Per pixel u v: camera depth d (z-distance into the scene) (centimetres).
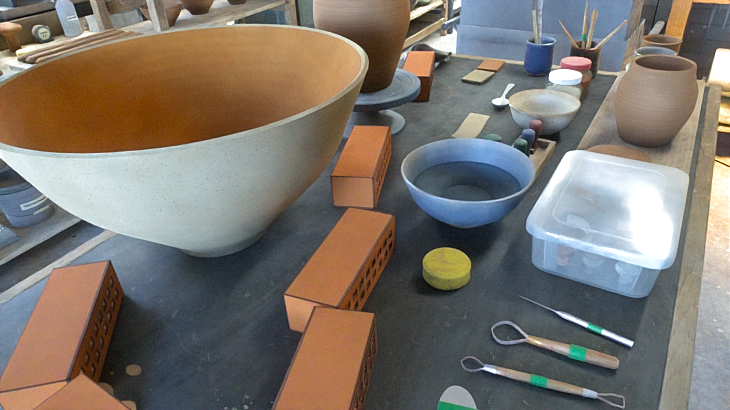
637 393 58.4
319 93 90.5
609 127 111.7
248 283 78.0
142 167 54.5
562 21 182.5
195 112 98.6
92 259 85.2
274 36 95.6
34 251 220.4
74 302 66.6
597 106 125.9
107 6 231.3
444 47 434.9
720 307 171.9
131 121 93.2
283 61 95.6
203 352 67.1
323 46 89.5
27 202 201.9
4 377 56.9
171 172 55.9
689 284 72.5
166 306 74.7
